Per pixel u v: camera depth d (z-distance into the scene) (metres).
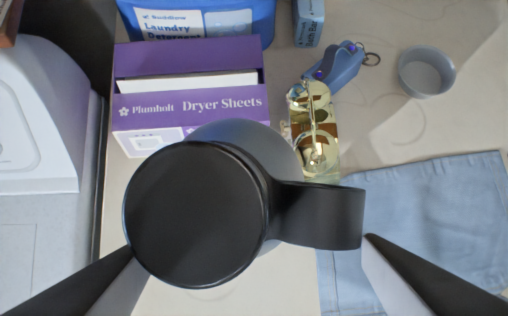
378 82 0.601
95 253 0.559
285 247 0.519
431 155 0.565
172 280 0.133
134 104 0.497
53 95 0.477
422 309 0.103
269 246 0.211
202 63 0.518
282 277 0.507
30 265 0.504
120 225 0.524
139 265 0.144
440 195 0.542
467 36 0.632
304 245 0.154
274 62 0.609
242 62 0.519
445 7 0.649
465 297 0.103
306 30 0.581
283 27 0.629
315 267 0.512
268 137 0.214
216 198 0.132
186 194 0.132
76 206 0.532
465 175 0.553
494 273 0.511
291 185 0.158
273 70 0.604
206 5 0.498
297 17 0.570
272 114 0.581
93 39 0.737
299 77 0.601
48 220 0.524
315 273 0.510
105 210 0.530
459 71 0.610
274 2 0.534
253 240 0.131
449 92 0.598
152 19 0.518
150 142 0.518
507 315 0.092
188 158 0.132
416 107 0.589
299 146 0.426
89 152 0.562
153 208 0.133
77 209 0.531
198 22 0.523
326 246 0.153
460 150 0.568
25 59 0.436
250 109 0.498
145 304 0.494
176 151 0.132
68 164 0.514
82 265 0.515
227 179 0.131
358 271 0.501
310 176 0.435
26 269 0.503
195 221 0.132
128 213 0.133
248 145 0.191
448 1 0.654
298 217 0.155
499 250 0.521
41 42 0.477
